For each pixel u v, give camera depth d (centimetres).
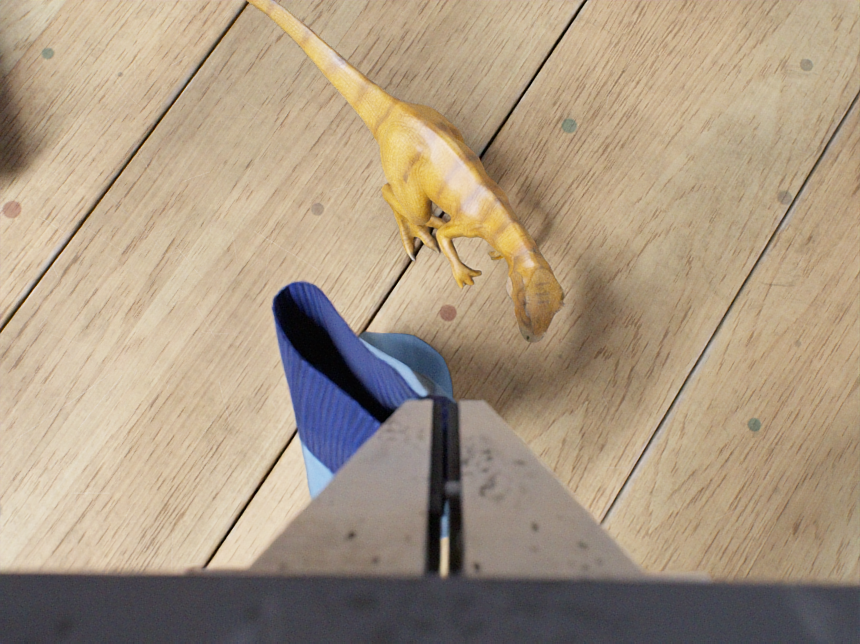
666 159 39.1
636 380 37.4
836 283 38.3
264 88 39.1
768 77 39.9
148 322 37.2
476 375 37.2
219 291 37.5
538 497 9.0
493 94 39.4
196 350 37.1
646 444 37.0
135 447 36.3
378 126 31.6
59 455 36.2
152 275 37.6
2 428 36.3
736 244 38.5
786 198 38.9
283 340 15.1
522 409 37.0
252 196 38.3
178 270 37.6
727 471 36.8
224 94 39.0
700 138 39.3
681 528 36.4
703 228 38.6
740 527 36.4
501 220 29.5
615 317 37.8
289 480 36.2
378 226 38.2
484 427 11.2
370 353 13.3
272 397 36.8
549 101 39.4
